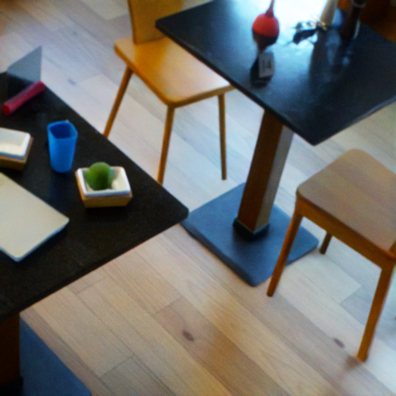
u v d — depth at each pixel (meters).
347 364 2.720
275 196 2.935
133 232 1.810
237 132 3.484
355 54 2.543
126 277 2.790
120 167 1.873
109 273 2.787
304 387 2.618
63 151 1.844
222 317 2.752
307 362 2.692
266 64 2.341
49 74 3.501
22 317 2.585
